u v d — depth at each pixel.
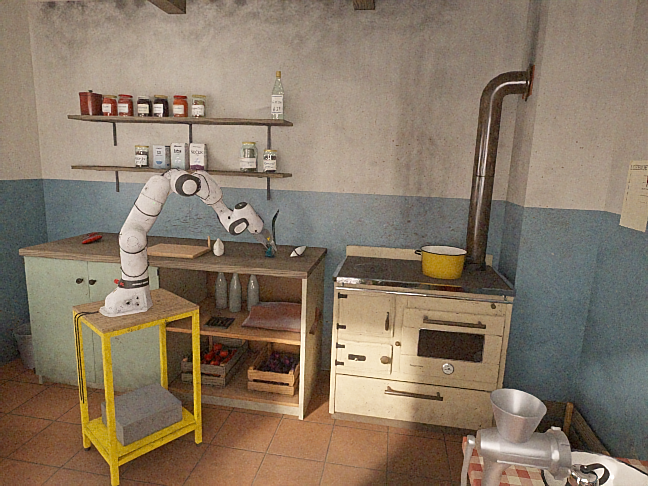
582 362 2.252
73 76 2.895
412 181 2.633
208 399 2.504
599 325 2.098
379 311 2.196
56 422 2.286
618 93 2.027
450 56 2.470
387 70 2.543
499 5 2.380
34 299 2.526
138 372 2.492
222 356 2.727
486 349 2.135
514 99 2.452
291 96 2.667
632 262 1.848
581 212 2.149
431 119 2.549
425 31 2.469
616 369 1.919
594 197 2.126
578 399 2.269
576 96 2.060
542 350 2.307
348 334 2.265
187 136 2.832
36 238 3.061
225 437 2.213
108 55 2.825
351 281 2.185
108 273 2.407
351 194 2.713
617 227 1.991
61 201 3.085
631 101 1.942
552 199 2.162
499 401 0.817
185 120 2.563
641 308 1.761
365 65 2.559
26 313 3.018
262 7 2.601
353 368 2.278
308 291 2.298
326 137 2.676
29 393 2.550
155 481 1.898
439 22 2.448
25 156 2.925
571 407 2.243
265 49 2.643
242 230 2.232
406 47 2.502
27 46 2.884
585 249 2.177
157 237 2.946
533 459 0.760
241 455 2.083
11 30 2.760
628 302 1.859
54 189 3.077
